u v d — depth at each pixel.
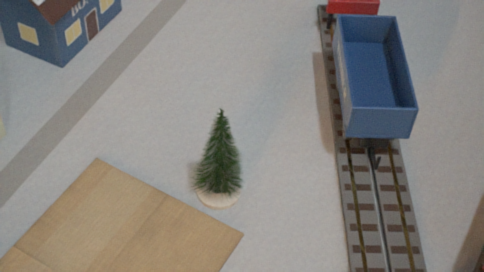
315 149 0.690
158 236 0.607
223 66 0.768
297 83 0.754
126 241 0.602
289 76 0.761
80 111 0.711
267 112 0.722
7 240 0.603
